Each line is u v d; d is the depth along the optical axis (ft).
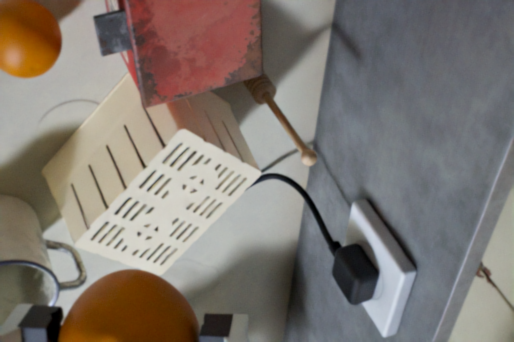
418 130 1.754
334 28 2.029
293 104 2.185
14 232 1.869
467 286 1.784
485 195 1.571
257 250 2.580
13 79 1.761
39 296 1.985
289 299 2.850
